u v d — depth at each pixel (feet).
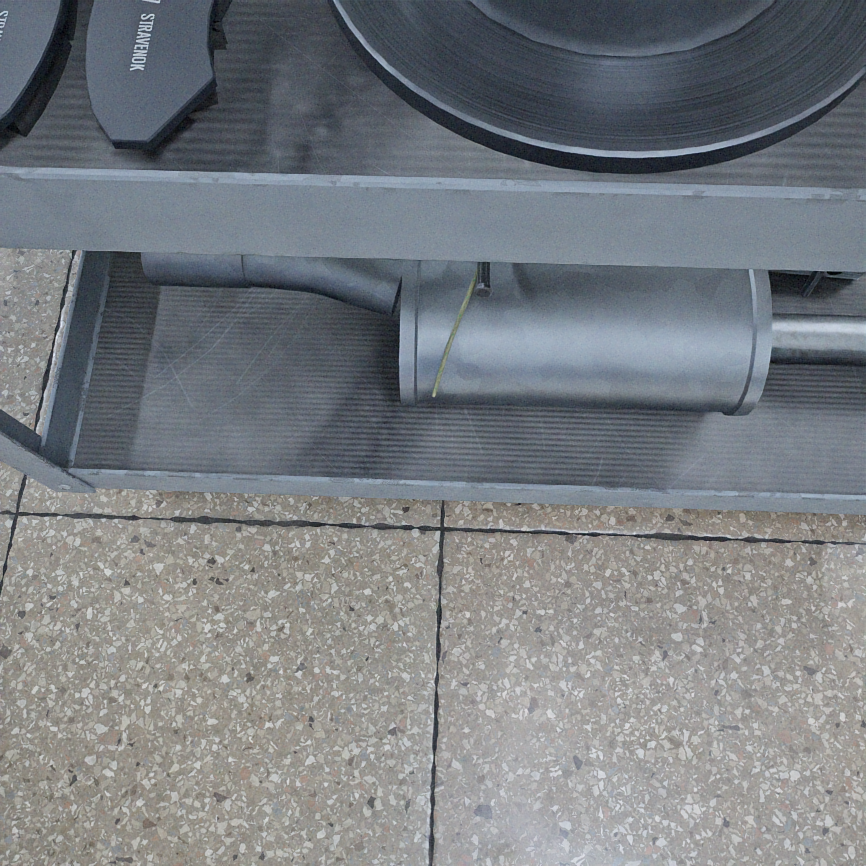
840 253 0.864
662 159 0.912
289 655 2.269
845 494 1.957
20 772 2.173
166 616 2.309
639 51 0.948
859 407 2.033
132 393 2.066
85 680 2.252
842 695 2.219
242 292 2.162
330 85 0.983
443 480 1.979
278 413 2.043
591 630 2.284
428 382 1.783
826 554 2.351
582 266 1.761
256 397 2.059
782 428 2.016
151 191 0.805
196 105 0.930
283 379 2.075
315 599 2.321
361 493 1.936
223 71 0.992
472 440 2.014
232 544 2.378
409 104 0.970
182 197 0.813
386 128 0.961
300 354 2.098
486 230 0.848
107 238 0.891
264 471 1.992
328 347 2.104
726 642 2.270
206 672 2.256
